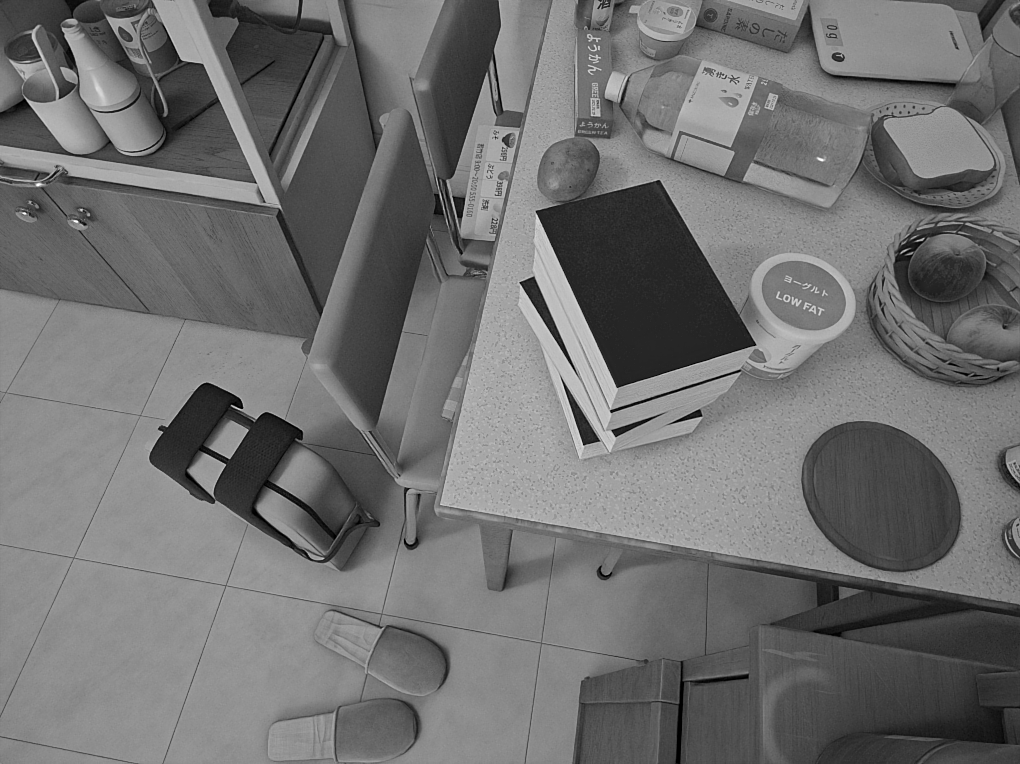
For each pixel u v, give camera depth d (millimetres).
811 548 658
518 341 757
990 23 1097
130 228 1230
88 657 1261
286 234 1177
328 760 1196
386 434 1488
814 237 841
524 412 717
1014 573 653
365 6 1284
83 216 1198
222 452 1007
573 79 962
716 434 712
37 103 1027
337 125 1328
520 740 1220
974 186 872
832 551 658
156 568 1340
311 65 1258
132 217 1197
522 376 737
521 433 705
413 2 1260
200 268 1317
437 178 973
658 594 1347
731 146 819
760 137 797
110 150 1131
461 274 1696
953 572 652
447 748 1210
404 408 1519
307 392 1530
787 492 684
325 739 1195
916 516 667
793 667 418
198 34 842
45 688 1235
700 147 839
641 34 965
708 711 530
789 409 728
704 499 678
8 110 1161
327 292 1426
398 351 1587
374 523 1274
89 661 1258
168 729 1210
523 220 839
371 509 1409
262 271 1288
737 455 701
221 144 1145
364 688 1251
